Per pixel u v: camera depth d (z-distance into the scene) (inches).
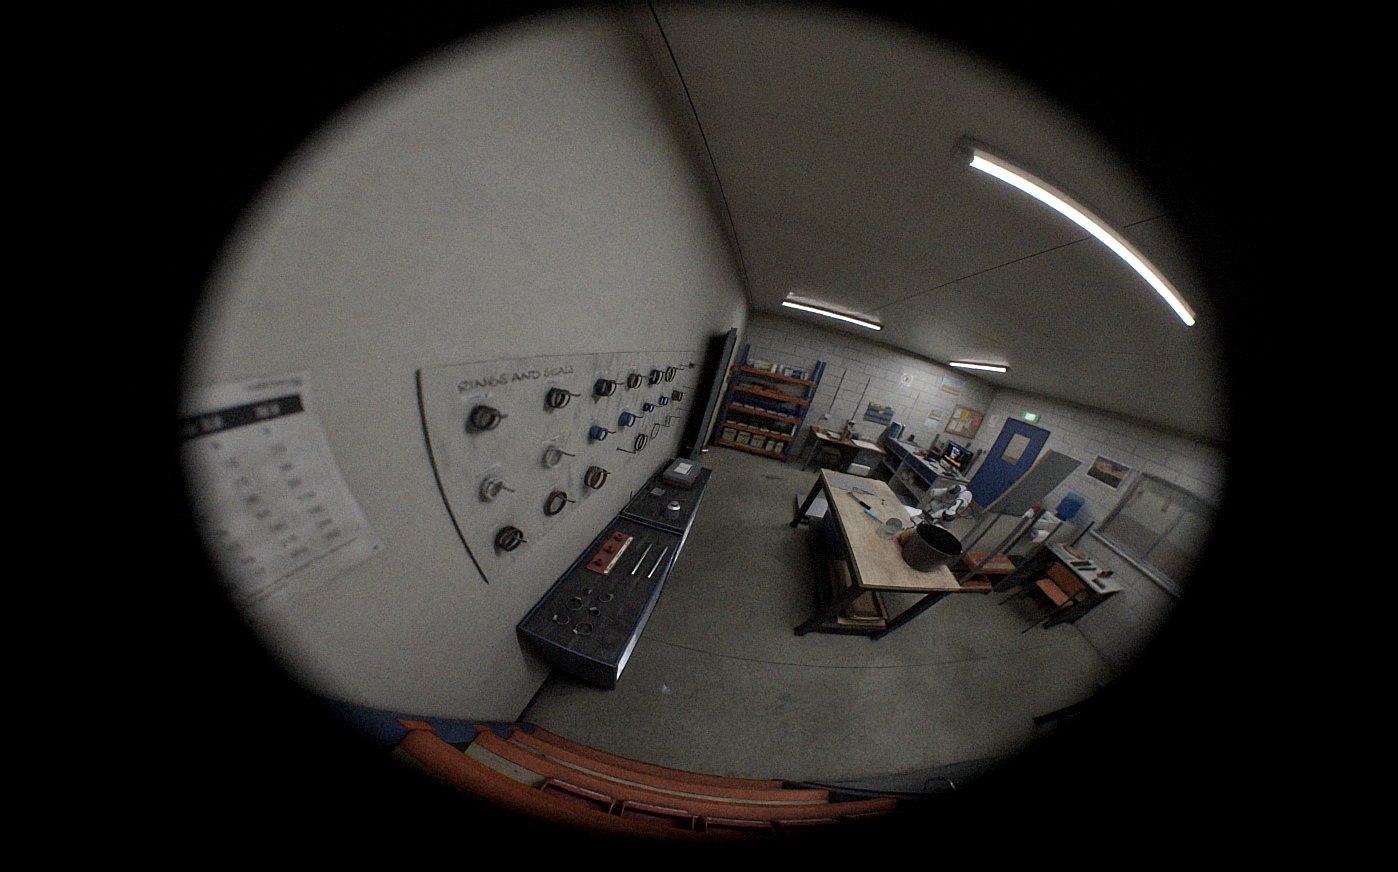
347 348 5.42
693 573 70.36
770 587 68.23
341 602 4.42
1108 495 44.76
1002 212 14.35
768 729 23.38
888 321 92.49
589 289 19.61
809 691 32.72
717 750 18.51
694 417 94.19
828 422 173.65
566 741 14.72
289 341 3.16
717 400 146.26
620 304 25.18
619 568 34.08
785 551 86.55
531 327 15.67
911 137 10.52
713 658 41.85
